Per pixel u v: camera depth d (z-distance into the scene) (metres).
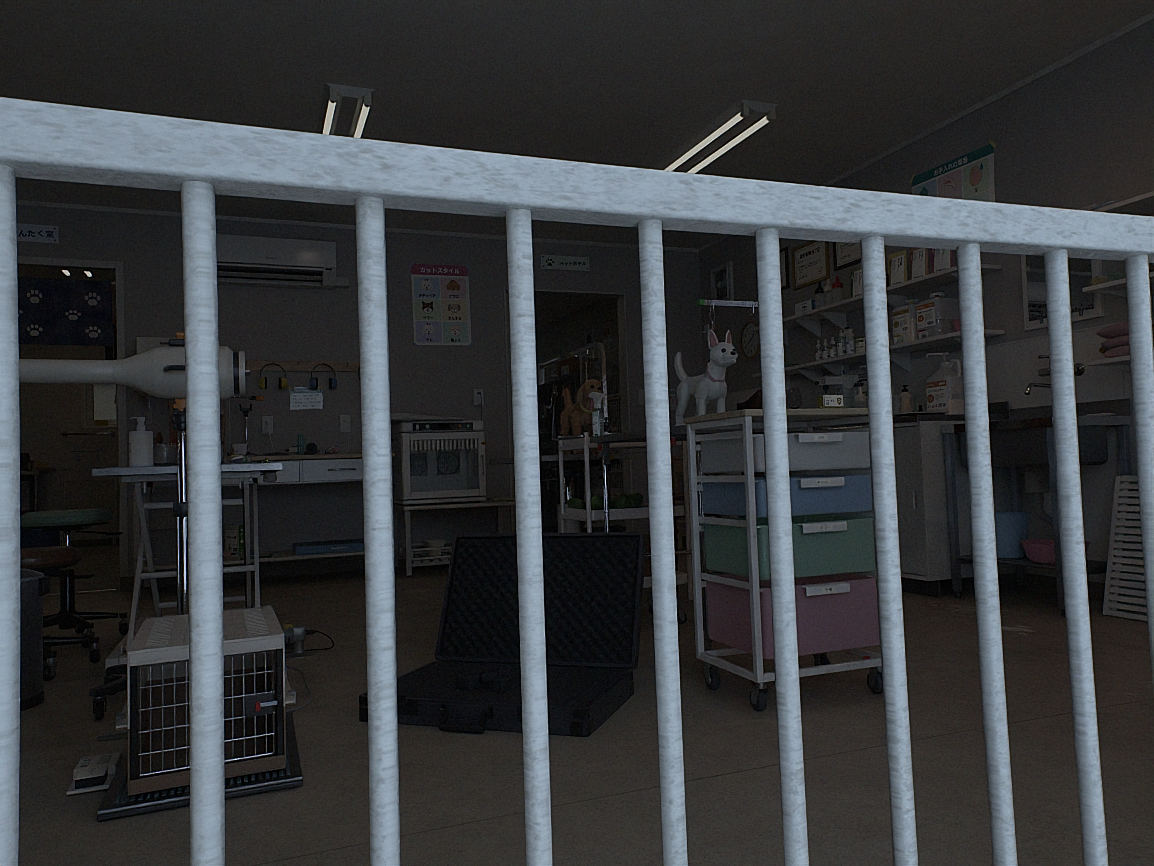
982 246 0.408
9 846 0.256
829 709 2.280
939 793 1.701
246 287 5.787
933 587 4.025
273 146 0.286
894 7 3.406
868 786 1.745
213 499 0.279
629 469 6.750
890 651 0.375
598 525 7.622
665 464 0.338
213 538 0.278
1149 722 2.110
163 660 1.798
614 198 0.330
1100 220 0.425
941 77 4.049
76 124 0.266
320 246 5.748
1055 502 3.478
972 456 0.400
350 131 4.294
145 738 2.131
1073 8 3.486
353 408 5.998
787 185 0.360
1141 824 1.546
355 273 6.051
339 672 2.910
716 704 2.359
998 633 0.394
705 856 1.460
